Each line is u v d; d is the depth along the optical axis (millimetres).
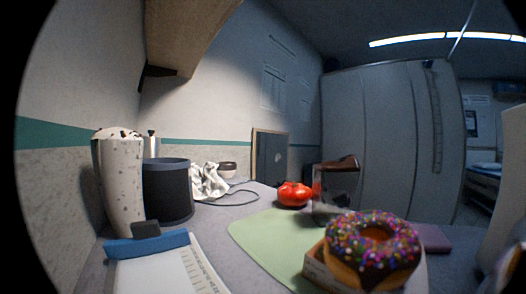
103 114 122
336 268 74
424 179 825
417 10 498
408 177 952
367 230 108
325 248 96
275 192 440
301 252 159
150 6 116
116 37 85
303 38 1412
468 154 954
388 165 1116
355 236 84
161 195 168
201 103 617
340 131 1519
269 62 980
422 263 55
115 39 85
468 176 828
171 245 113
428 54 990
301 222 249
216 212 268
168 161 262
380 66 1119
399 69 969
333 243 89
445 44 640
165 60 343
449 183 618
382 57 1515
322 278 93
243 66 798
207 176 344
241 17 722
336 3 830
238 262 134
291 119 1218
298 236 201
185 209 206
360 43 1367
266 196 400
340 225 103
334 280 83
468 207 707
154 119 440
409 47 1068
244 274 114
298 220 257
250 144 879
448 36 492
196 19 211
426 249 89
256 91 899
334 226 107
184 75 489
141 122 393
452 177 601
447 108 642
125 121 248
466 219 551
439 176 709
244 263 134
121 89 183
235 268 122
